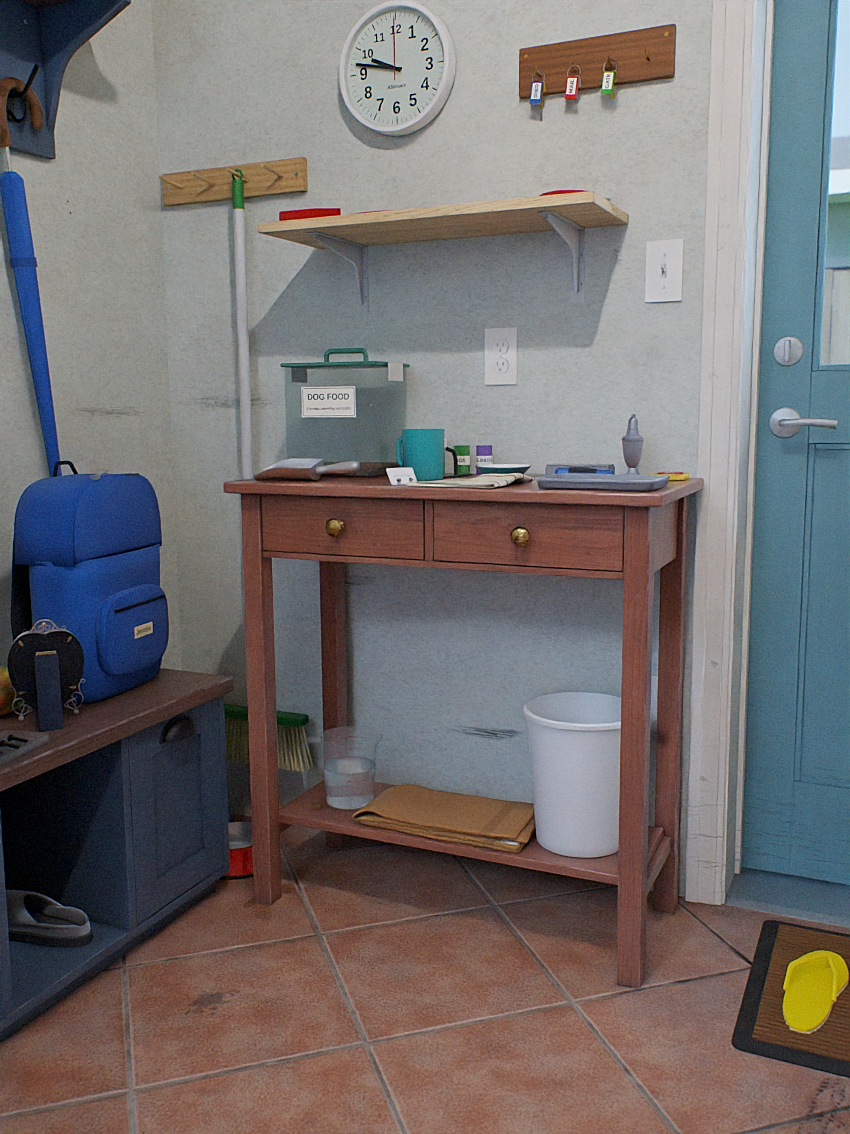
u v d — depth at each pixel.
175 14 2.351
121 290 2.330
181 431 2.500
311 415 2.089
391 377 2.079
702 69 1.905
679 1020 1.706
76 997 1.789
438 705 2.308
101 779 1.870
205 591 2.534
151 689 2.016
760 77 1.946
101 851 1.894
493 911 2.074
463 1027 1.690
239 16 2.285
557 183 2.042
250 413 2.347
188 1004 1.763
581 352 2.067
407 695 2.337
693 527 2.021
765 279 2.056
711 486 1.983
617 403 2.051
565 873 1.871
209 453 2.474
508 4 2.036
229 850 2.231
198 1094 1.534
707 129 1.914
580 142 2.013
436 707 2.311
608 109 1.983
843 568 2.078
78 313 2.214
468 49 2.081
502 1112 1.489
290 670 2.461
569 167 2.028
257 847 2.099
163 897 1.972
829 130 1.979
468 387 2.177
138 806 1.891
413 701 2.333
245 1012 1.738
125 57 2.306
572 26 1.991
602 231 2.018
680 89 1.925
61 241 2.160
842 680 2.107
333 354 2.300
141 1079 1.570
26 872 1.982
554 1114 1.484
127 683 1.991
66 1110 1.504
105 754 1.858
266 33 2.263
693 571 2.033
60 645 1.796
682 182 1.945
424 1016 1.721
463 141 2.111
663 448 2.025
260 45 2.273
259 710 2.052
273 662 2.064
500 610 2.215
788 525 2.100
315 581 2.399
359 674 2.383
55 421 2.100
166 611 2.080
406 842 2.002
